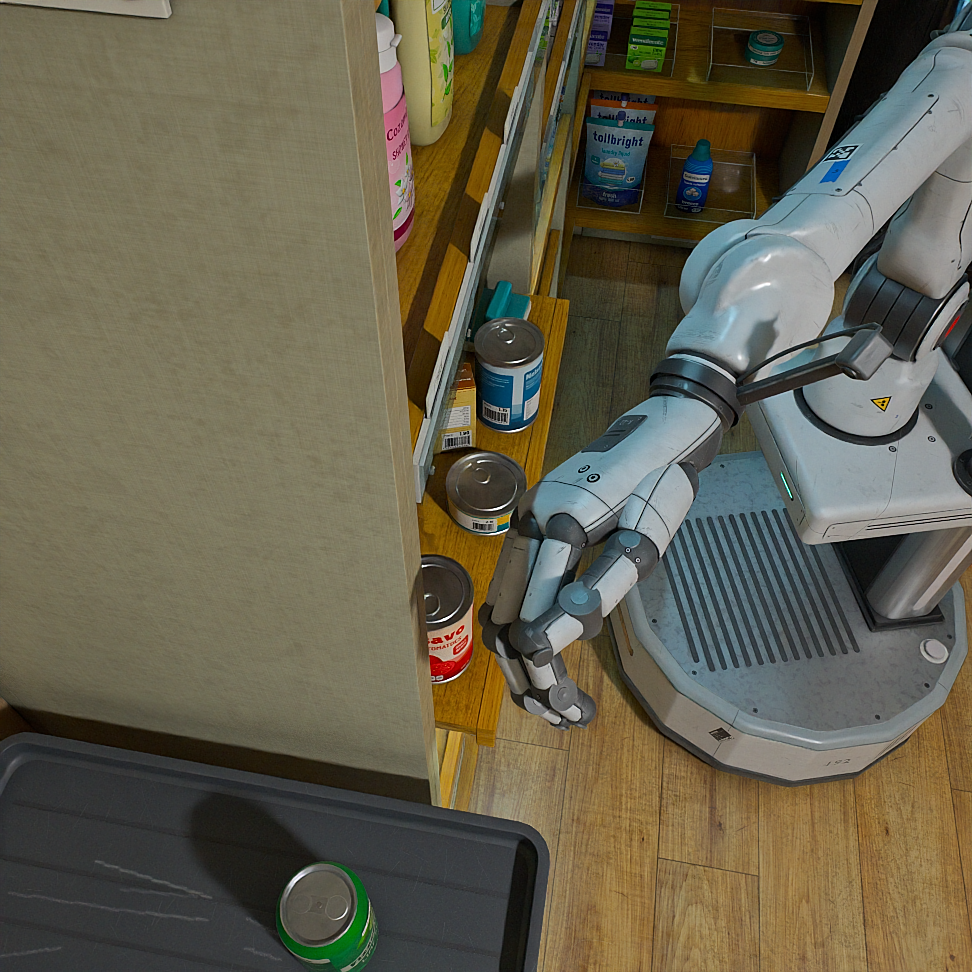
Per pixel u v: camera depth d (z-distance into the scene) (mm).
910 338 1070
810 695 1530
